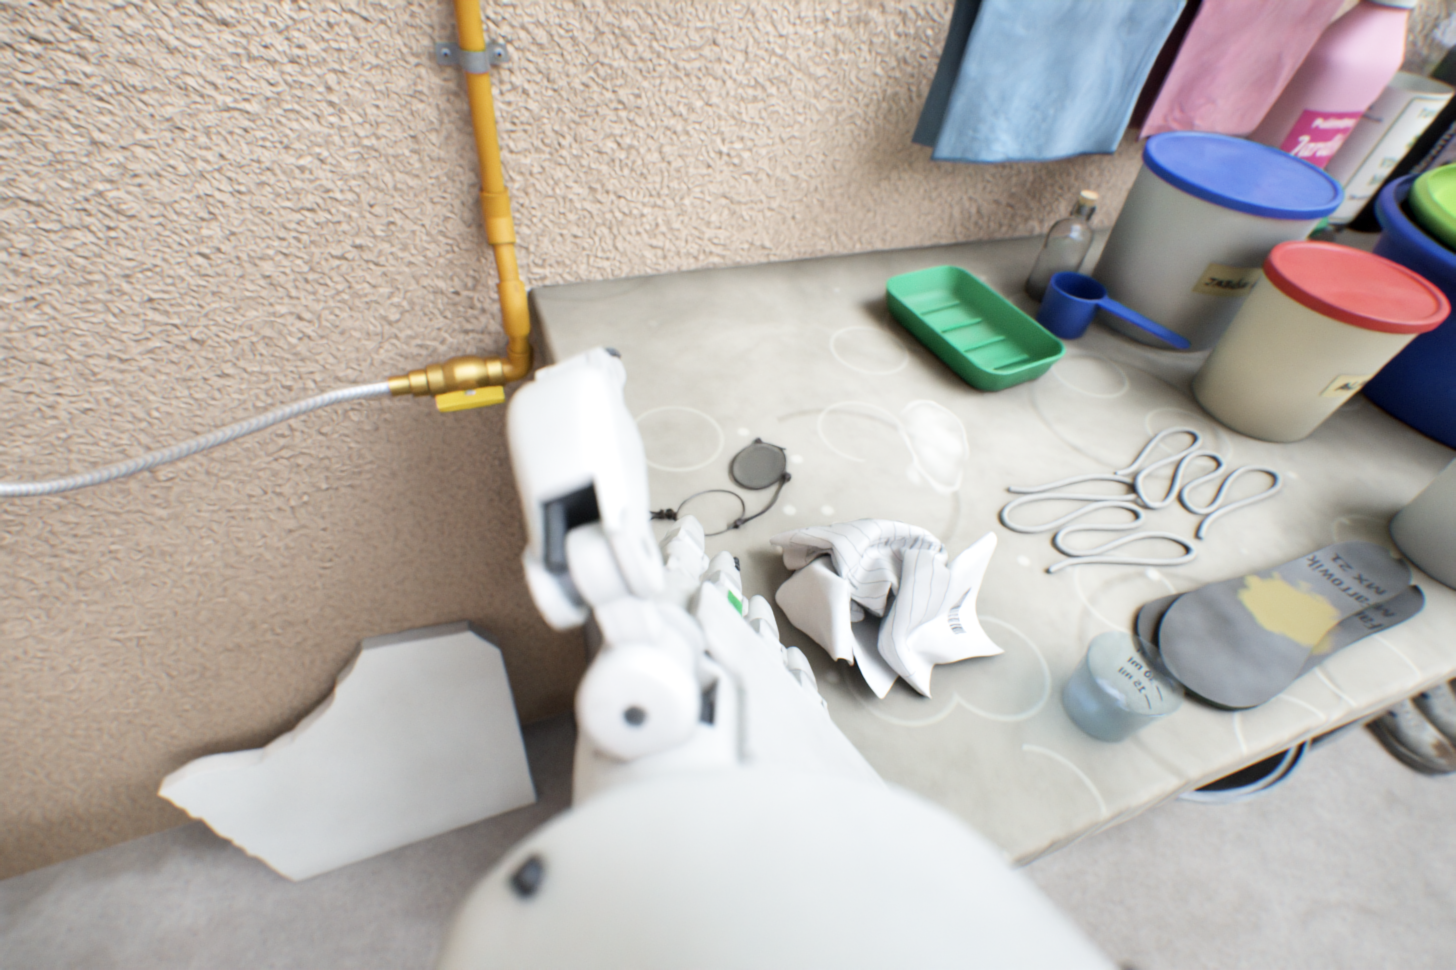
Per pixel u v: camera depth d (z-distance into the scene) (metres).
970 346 0.620
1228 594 0.455
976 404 0.576
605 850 0.074
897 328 0.639
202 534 0.687
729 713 0.118
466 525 0.807
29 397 0.545
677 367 0.567
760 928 0.057
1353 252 0.560
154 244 0.502
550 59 0.508
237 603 0.765
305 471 0.678
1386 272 0.544
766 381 0.567
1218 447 0.572
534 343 0.670
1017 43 0.552
